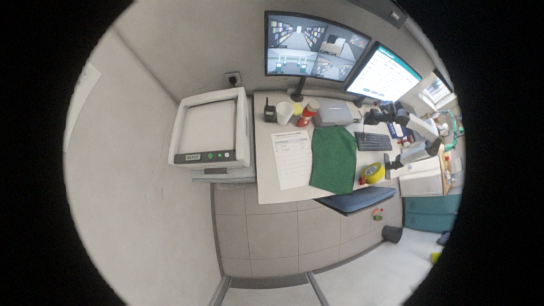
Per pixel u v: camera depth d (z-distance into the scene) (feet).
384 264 1.753
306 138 1.930
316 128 1.907
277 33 0.810
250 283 2.777
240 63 1.546
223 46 1.186
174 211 1.863
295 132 1.959
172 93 1.835
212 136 1.482
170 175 1.937
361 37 0.625
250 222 3.757
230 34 1.017
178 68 1.330
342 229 3.553
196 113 1.592
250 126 2.143
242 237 3.604
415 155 0.956
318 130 1.906
